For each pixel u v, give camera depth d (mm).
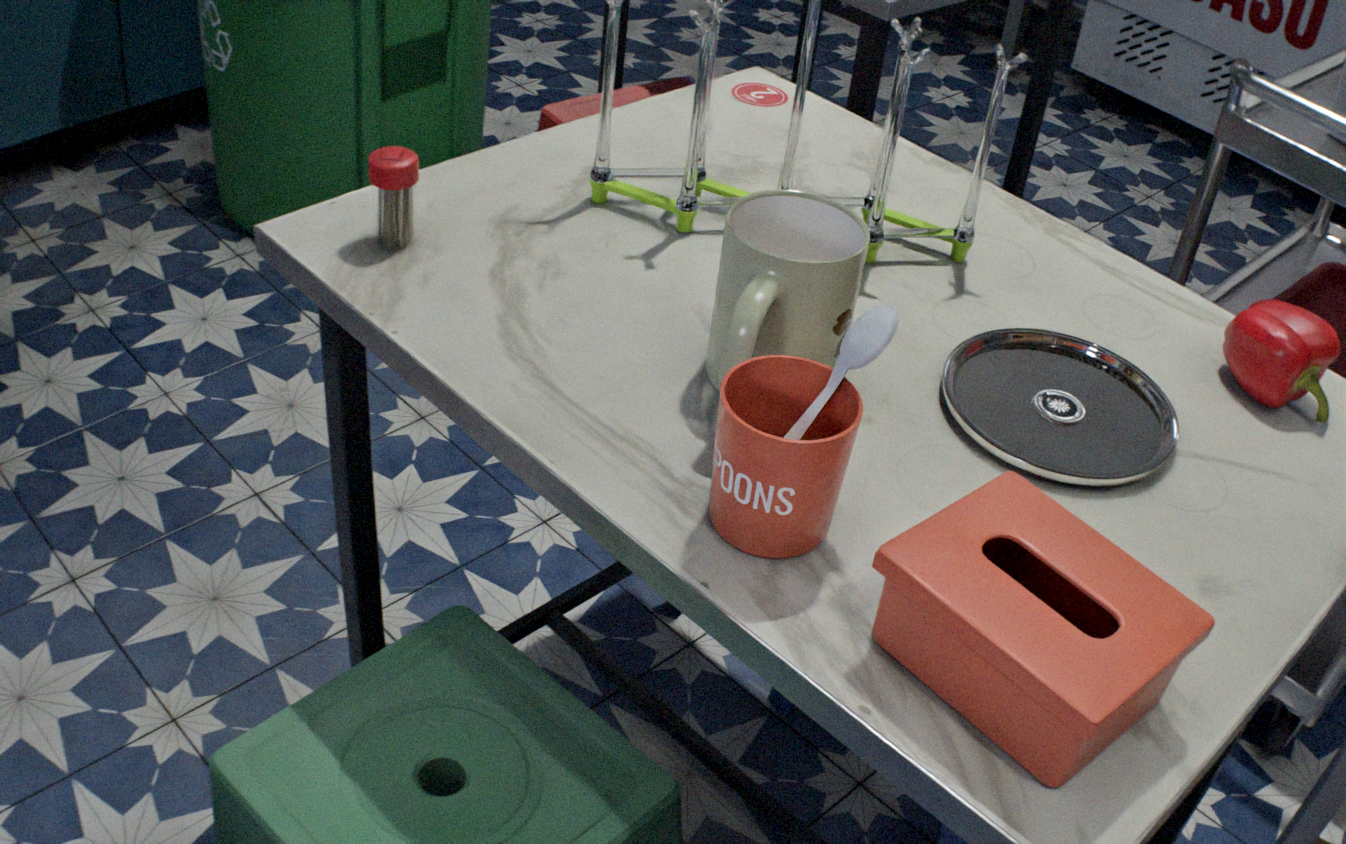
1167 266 2706
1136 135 3240
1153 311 1081
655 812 992
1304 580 831
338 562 1772
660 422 888
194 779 1462
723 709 1650
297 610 1694
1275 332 955
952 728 705
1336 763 918
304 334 2174
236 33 2119
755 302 827
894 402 936
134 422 1947
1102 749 693
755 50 3357
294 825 933
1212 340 1057
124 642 1608
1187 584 817
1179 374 1009
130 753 1476
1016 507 748
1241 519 875
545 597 1768
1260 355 964
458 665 1078
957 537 722
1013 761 691
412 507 1875
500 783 991
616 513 812
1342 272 1764
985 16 3800
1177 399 981
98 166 2556
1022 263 1117
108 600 1659
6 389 1970
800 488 756
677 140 1225
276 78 2144
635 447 864
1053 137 3154
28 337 2083
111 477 1845
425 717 1032
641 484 836
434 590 1754
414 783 982
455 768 1015
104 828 1388
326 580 1743
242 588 1711
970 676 693
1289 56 2900
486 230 1059
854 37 3517
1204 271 2711
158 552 1741
